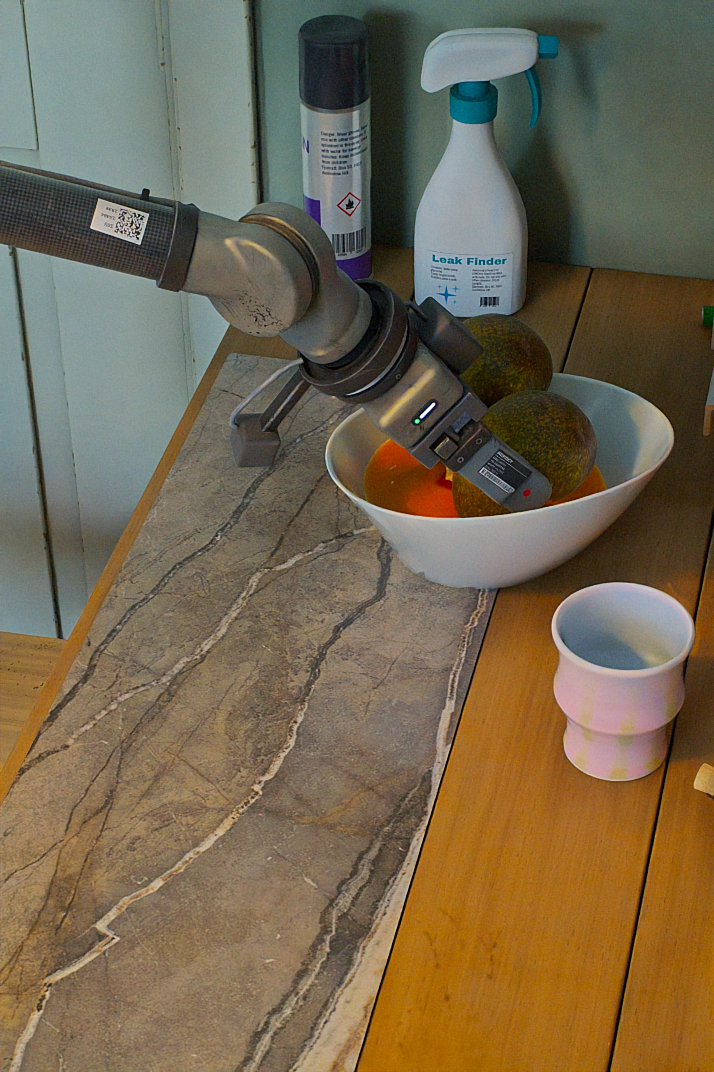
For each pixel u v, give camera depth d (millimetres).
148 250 1254
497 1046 1183
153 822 1310
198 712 1381
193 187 1801
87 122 1816
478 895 1265
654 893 1264
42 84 1805
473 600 1460
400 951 1234
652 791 1326
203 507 1539
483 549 1379
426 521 1360
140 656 1422
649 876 1274
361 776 1337
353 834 1300
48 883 1274
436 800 1323
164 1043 1186
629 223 1746
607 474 1485
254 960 1229
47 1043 1187
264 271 1257
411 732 1365
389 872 1277
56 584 2132
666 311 1722
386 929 1244
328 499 1544
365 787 1330
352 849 1291
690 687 1395
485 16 1672
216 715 1379
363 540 1509
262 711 1381
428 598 1462
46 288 1935
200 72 1739
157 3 1727
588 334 1699
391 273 1769
